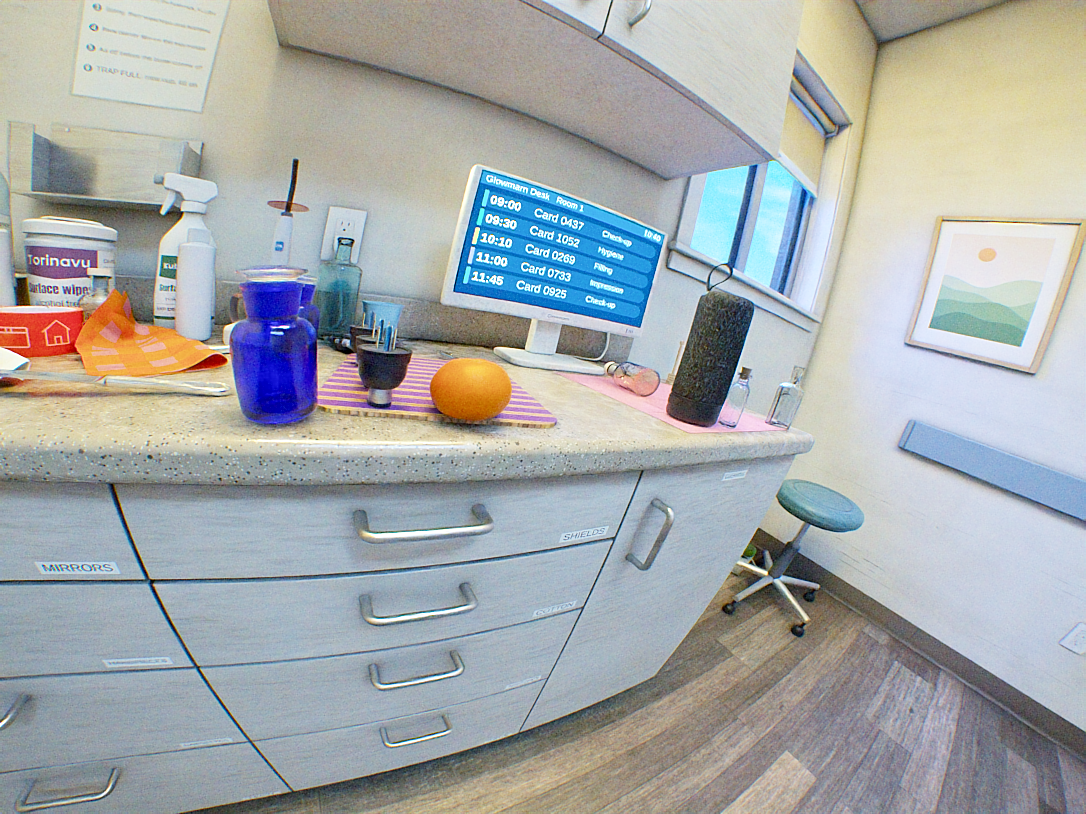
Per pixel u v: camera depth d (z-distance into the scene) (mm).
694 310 1077
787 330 1373
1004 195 782
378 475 234
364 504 259
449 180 638
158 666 215
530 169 695
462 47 411
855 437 1374
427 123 566
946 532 1005
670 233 923
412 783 514
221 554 217
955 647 881
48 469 127
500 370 282
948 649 897
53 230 238
